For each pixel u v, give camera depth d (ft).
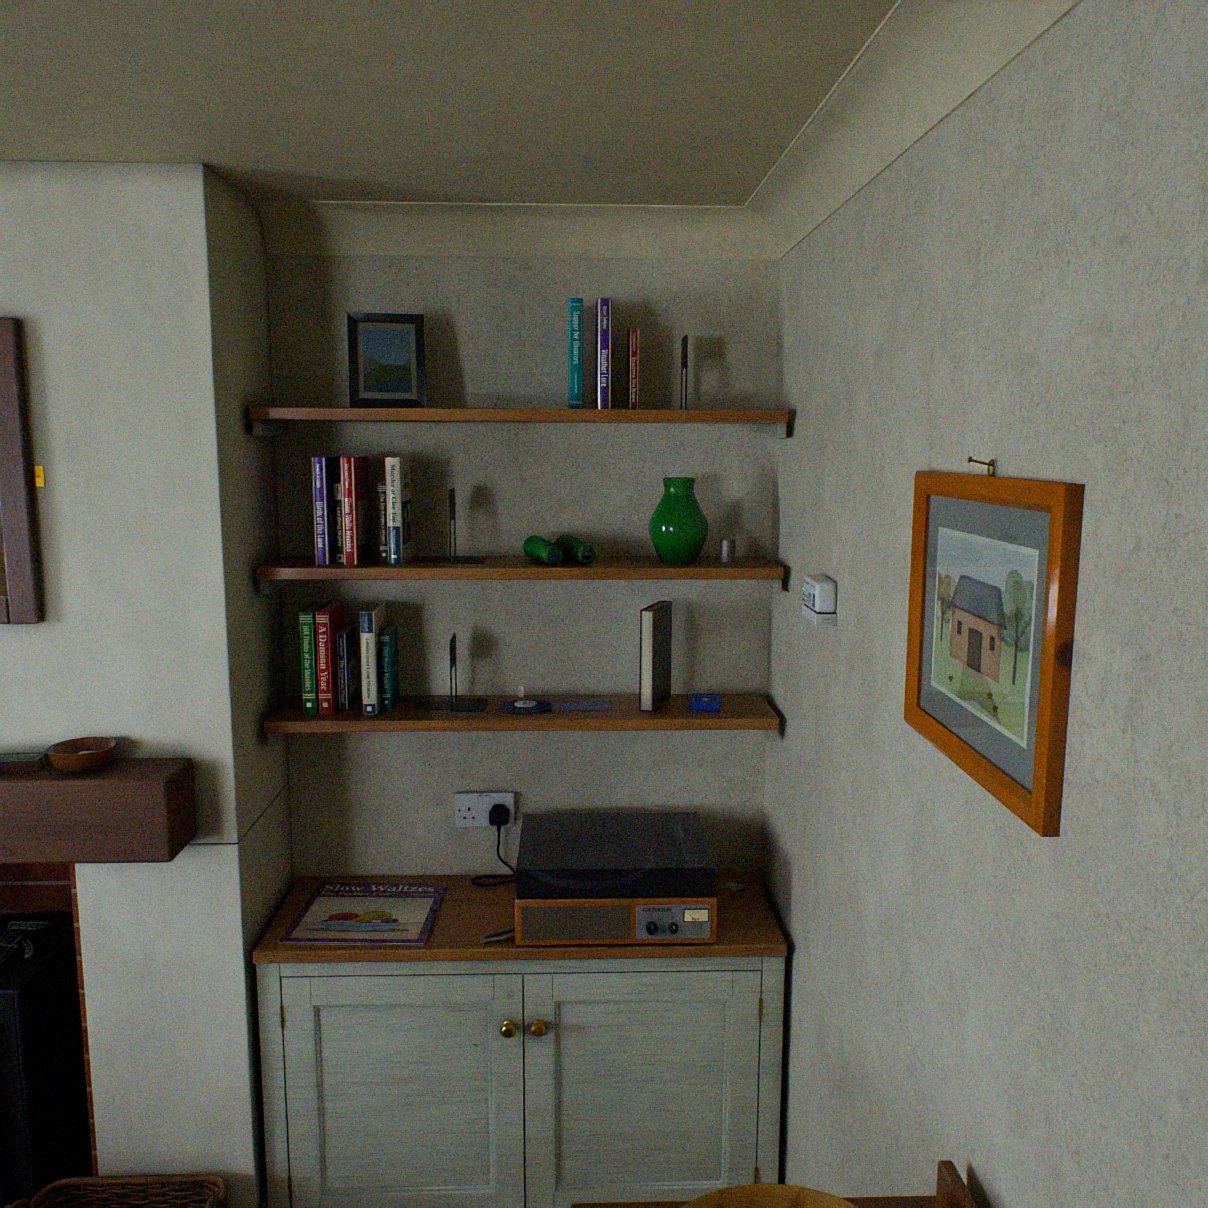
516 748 8.701
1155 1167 2.935
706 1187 7.938
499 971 7.609
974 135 4.236
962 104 4.364
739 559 8.221
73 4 4.212
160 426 6.867
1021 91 3.795
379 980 7.587
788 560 7.851
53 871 8.652
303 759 8.649
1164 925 2.889
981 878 4.174
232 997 7.485
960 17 4.066
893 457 5.301
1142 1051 3.001
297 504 8.333
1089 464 3.302
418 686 8.591
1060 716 3.444
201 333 6.788
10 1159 7.576
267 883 8.024
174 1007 7.480
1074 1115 3.406
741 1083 7.814
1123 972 3.103
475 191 7.374
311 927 7.786
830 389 6.580
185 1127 7.623
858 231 5.937
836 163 6.085
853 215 6.041
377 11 4.268
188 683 7.131
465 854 8.824
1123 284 3.098
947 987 4.552
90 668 7.091
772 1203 3.990
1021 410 3.799
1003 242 3.954
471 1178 7.883
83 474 6.896
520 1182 7.871
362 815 8.740
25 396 6.808
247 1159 7.679
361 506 7.907
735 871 8.934
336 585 8.442
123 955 7.408
